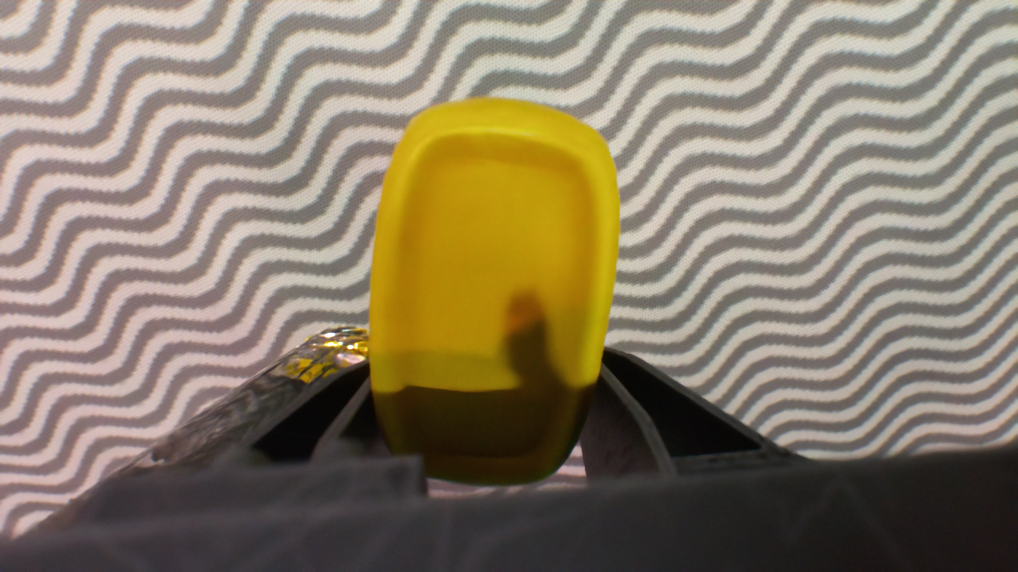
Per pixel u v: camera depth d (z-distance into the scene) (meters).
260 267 0.205
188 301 0.209
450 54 0.182
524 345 0.062
